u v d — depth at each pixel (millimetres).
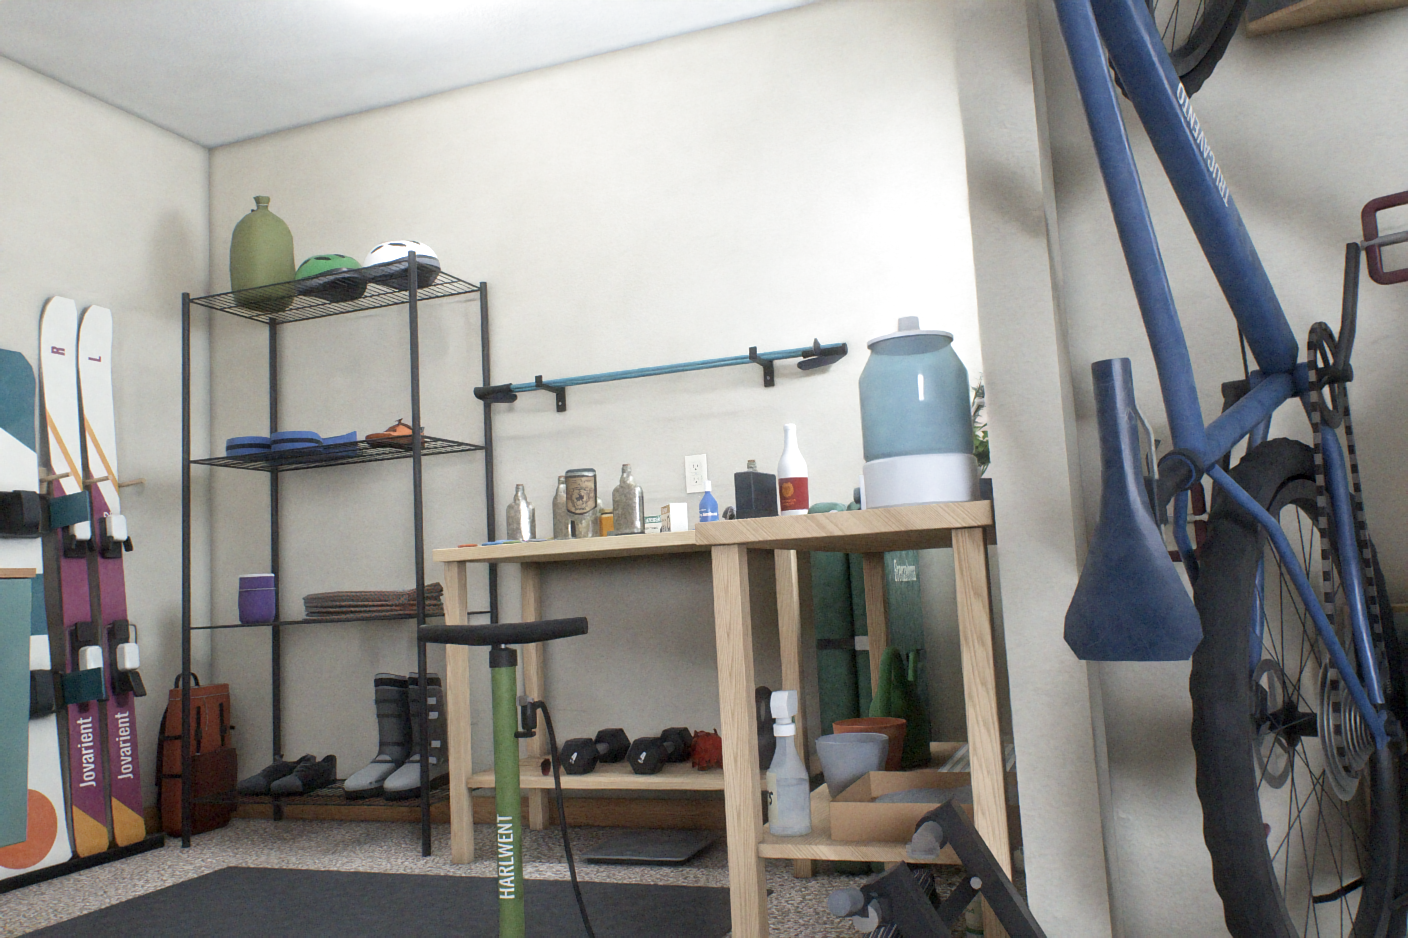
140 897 2860
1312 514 1474
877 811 1649
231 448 3604
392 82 3800
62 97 3683
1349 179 1801
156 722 3799
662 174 3562
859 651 2734
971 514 1574
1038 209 1558
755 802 1682
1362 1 1771
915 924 1105
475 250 3790
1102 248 1927
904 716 2279
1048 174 1789
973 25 1614
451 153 3860
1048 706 1496
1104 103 1097
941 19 3280
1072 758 1480
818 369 3320
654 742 3007
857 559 2752
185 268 4101
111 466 3669
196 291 4140
